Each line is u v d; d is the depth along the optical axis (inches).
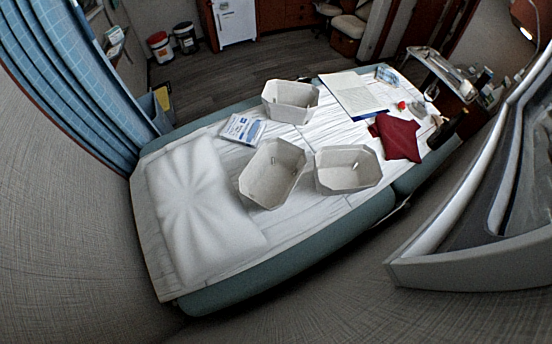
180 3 70.66
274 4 79.58
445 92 36.18
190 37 82.18
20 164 6.83
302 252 18.36
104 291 12.13
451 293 4.00
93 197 17.40
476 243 4.73
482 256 2.81
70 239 11.06
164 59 84.54
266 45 92.62
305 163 18.99
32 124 8.78
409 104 28.55
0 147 4.39
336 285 13.85
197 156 20.13
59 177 12.19
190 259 15.61
